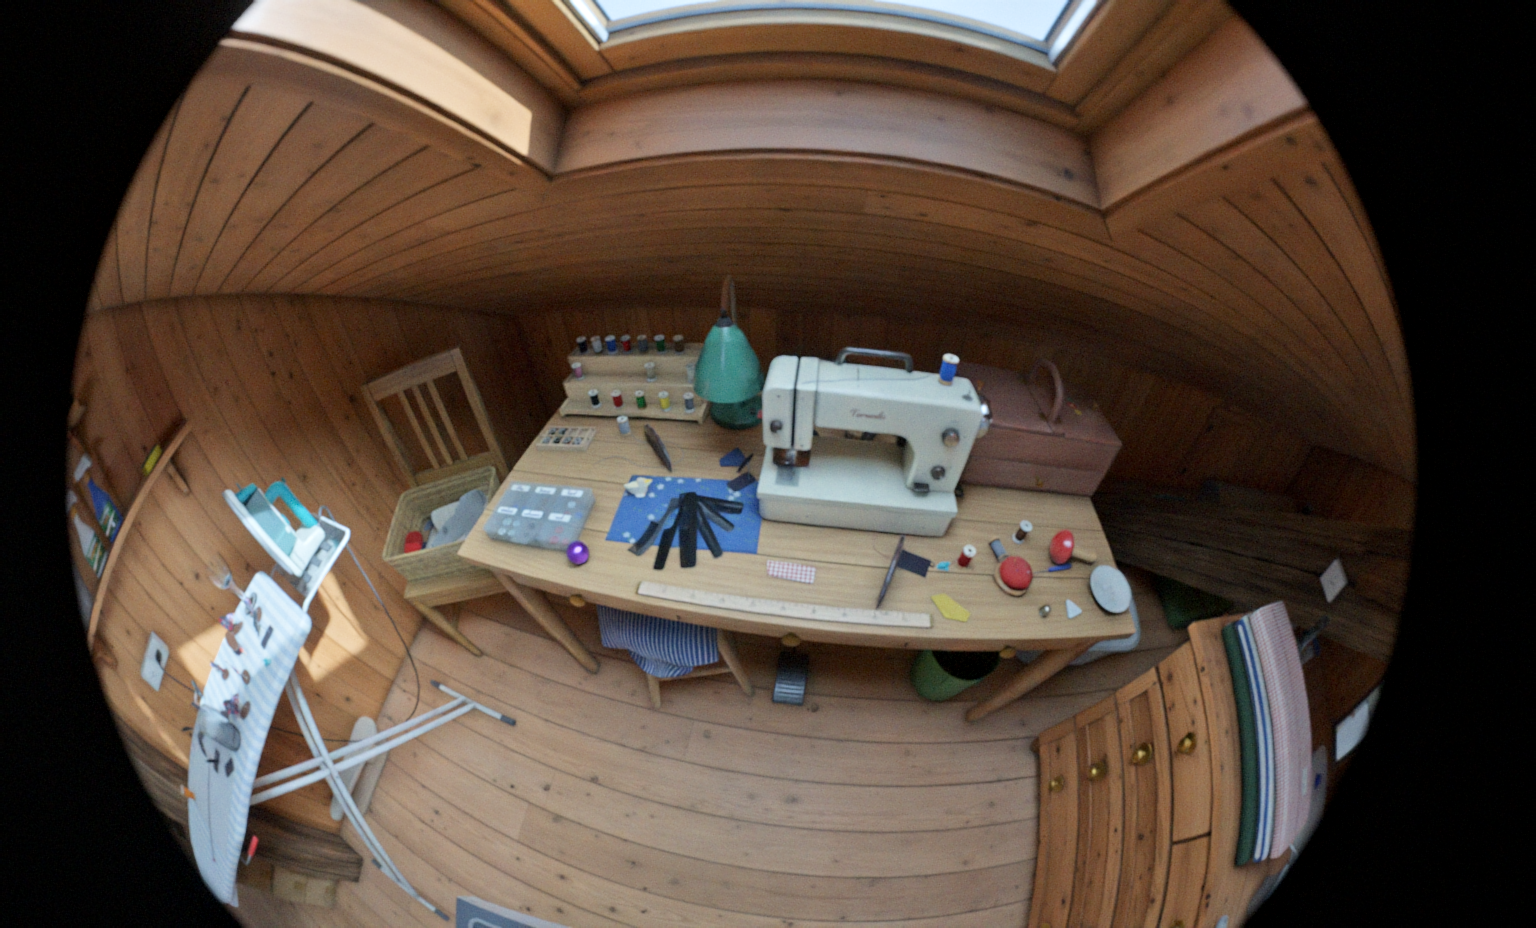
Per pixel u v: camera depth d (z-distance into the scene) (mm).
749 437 977
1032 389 806
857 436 924
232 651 361
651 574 721
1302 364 308
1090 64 185
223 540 505
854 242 737
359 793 779
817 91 379
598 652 1349
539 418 2201
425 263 777
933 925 606
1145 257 401
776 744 1113
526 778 998
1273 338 336
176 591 290
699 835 906
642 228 726
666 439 985
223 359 466
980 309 1113
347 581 1012
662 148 429
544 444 972
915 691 1196
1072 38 166
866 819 912
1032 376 810
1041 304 881
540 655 1330
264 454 670
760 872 816
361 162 273
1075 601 608
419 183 388
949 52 276
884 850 830
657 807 968
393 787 857
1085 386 1511
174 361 278
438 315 1353
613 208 614
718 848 876
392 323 1129
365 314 995
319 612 868
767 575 713
